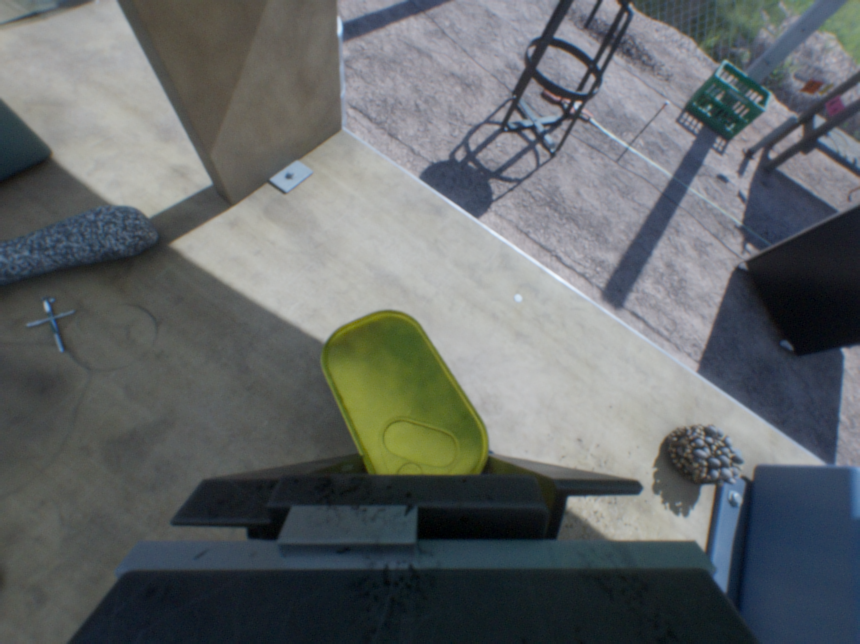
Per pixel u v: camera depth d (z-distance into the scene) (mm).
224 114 243
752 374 1498
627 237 1636
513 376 310
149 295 259
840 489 259
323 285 297
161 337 250
